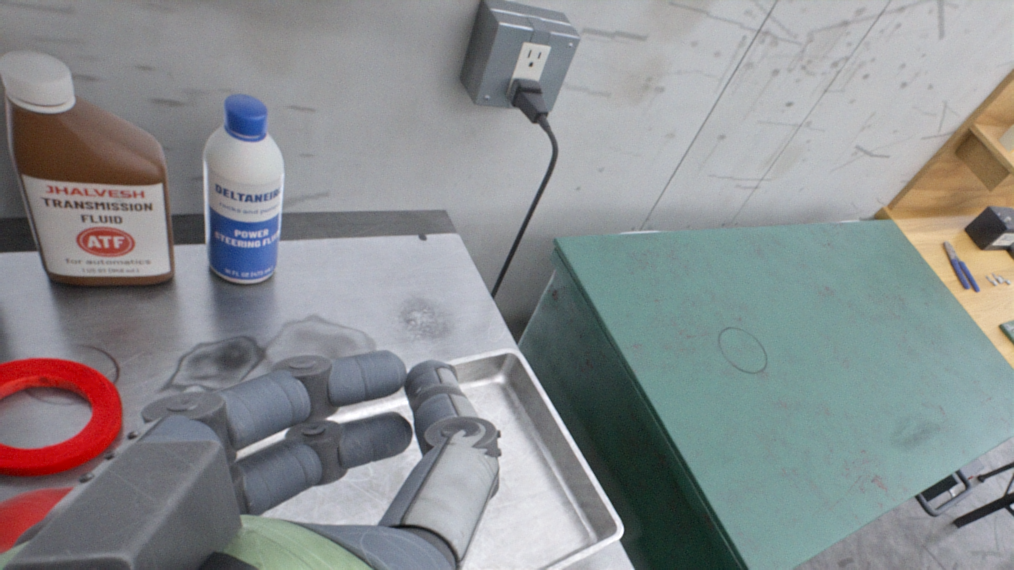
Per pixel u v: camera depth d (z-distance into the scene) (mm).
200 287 702
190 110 654
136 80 608
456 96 796
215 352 672
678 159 1123
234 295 716
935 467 1099
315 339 732
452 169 888
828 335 1168
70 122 528
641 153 1060
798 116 1198
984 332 1608
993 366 1406
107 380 594
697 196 1247
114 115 570
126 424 597
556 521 744
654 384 895
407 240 875
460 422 195
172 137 666
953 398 1252
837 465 982
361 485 663
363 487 663
